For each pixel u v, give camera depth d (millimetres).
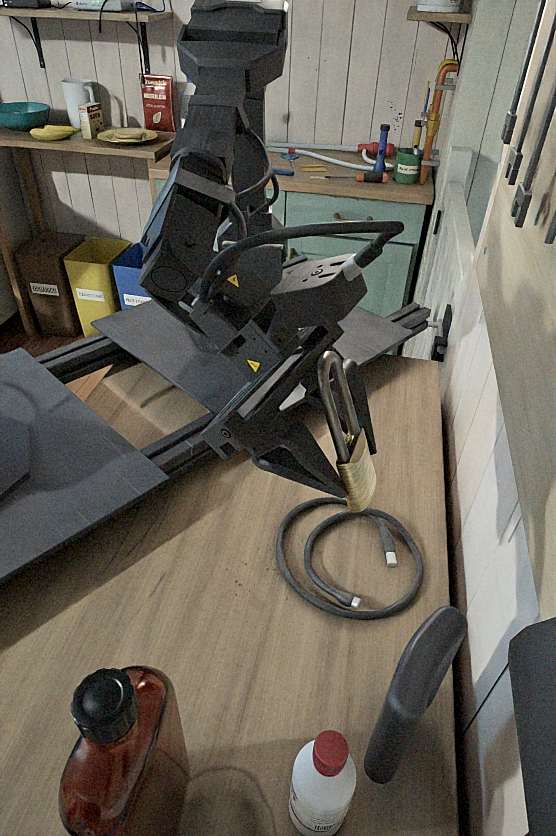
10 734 453
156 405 803
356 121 2034
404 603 554
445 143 1651
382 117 2008
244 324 398
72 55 2087
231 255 307
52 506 587
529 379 425
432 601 565
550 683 182
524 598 414
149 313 922
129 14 1760
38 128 2148
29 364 793
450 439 820
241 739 457
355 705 481
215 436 371
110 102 2167
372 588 575
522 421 426
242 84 494
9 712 467
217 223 408
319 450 392
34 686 485
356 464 407
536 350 418
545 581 331
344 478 407
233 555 602
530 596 403
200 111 469
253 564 593
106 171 2346
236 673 500
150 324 893
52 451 653
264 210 746
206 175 430
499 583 479
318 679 498
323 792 354
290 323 341
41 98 2210
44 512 580
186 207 395
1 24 2068
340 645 524
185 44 512
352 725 468
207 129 449
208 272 329
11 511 580
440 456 737
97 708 270
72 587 564
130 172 2328
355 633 535
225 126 459
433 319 1465
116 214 2460
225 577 579
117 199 2414
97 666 501
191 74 520
